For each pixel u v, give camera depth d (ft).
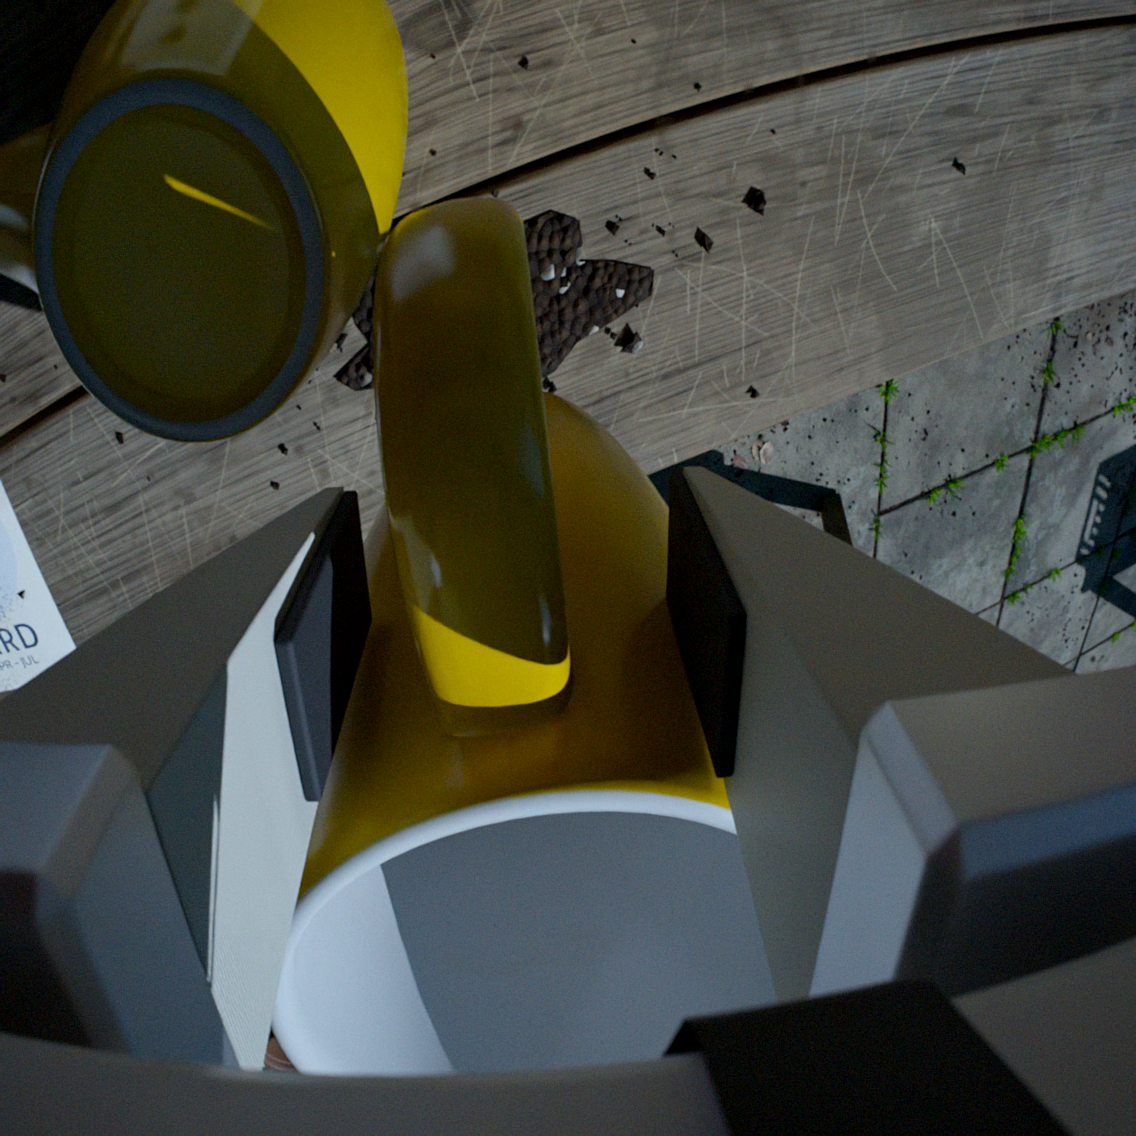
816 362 0.956
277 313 0.414
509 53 0.673
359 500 0.911
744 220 0.825
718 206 0.809
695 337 0.897
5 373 0.694
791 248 0.857
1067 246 0.935
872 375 0.988
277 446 0.842
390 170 0.505
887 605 0.202
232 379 0.428
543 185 0.755
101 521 0.829
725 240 0.834
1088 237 0.933
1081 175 0.873
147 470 0.811
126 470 0.803
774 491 4.676
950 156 0.826
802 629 0.192
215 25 0.348
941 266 0.913
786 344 0.931
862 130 0.789
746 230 0.832
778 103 0.755
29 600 0.846
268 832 0.205
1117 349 4.704
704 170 0.782
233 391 0.431
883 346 0.965
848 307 0.919
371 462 0.887
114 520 0.833
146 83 0.320
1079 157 0.857
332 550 0.270
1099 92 0.806
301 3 0.409
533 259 0.786
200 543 0.885
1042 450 5.087
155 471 0.815
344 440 0.861
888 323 0.946
